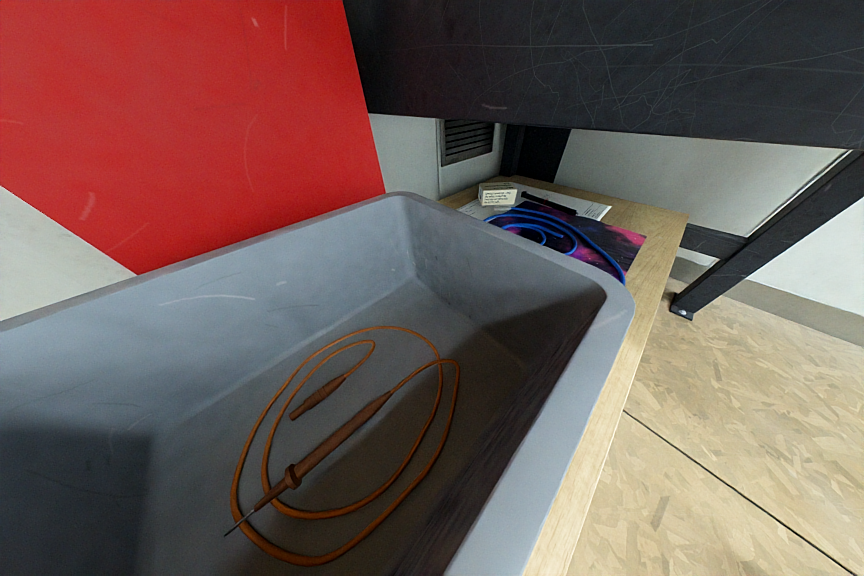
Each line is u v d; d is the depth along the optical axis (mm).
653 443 349
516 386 209
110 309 139
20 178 136
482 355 235
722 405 386
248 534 141
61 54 128
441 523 101
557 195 576
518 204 541
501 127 663
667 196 561
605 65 121
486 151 658
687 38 98
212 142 185
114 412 163
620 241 399
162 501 157
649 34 105
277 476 165
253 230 236
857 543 269
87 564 119
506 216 491
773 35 85
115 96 145
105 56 137
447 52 182
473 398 202
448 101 205
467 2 153
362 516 148
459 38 169
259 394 211
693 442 348
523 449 71
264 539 140
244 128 194
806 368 430
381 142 429
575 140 644
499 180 685
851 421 363
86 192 154
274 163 221
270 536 143
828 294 459
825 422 363
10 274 226
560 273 147
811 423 362
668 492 307
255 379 222
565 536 142
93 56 134
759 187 454
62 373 137
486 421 188
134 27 139
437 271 273
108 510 138
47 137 136
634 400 397
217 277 170
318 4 190
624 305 115
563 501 154
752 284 530
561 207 490
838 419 365
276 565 134
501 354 235
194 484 163
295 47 193
